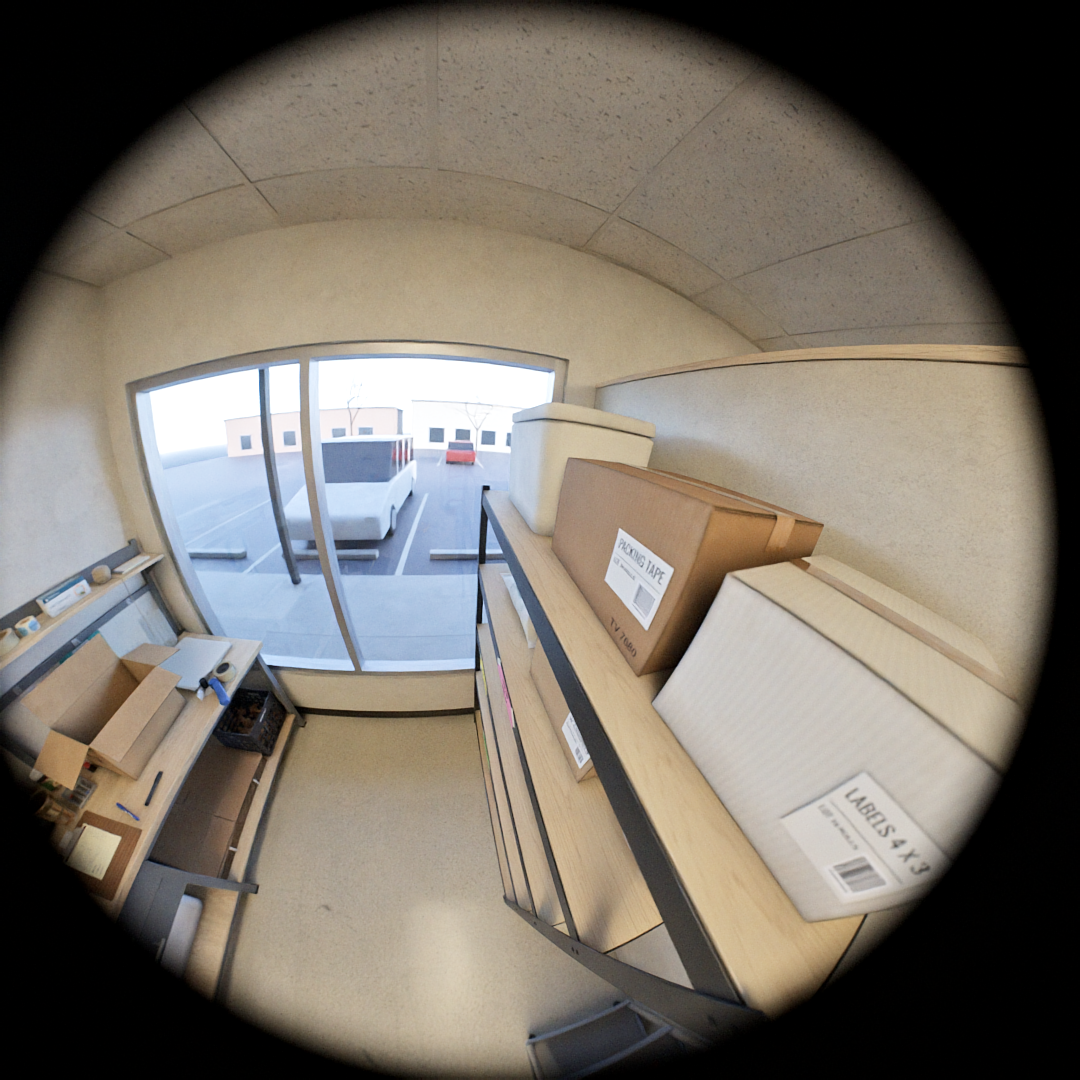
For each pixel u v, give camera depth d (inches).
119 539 23.05
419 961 13.86
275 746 40.66
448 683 60.55
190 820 17.08
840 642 3.04
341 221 19.50
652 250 24.12
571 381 37.67
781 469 13.57
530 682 23.73
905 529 5.88
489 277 28.42
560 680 11.28
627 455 21.71
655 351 37.47
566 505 18.46
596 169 12.95
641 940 13.22
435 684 59.85
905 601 4.37
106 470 19.23
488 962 15.05
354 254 22.63
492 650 44.80
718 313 34.25
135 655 19.67
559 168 13.60
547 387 40.79
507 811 29.78
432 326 30.28
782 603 4.48
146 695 16.22
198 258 14.27
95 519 17.84
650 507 9.61
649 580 9.52
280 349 26.51
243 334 22.90
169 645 31.75
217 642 37.05
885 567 6.95
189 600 36.93
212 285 17.43
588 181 14.79
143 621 26.52
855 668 2.55
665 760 6.27
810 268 13.87
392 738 57.31
